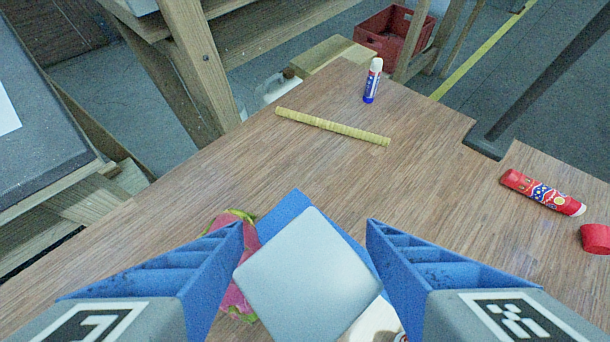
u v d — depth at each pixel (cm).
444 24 140.6
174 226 30.9
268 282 10.1
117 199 42.5
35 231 37.5
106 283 7.0
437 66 173.8
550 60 176.6
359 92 45.3
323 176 35.0
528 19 211.3
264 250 10.6
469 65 174.0
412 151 37.4
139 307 5.8
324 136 39.3
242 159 36.8
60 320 5.4
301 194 33.3
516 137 135.5
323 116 41.8
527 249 28.9
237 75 170.0
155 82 75.7
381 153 37.2
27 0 153.4
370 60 109.0
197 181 34.7
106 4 36.6
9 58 42.0
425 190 33.5
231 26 45.4
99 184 39.1
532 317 5.4
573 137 135.1
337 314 9.6
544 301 5.9
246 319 21.7
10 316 25.5
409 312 7.5
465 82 163.3
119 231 30.6
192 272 7.4
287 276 10.2
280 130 40.1
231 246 10.5
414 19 81.8
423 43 141.8
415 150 37.5
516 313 5.5
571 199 29.9
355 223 30.9
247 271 10.3
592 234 28.0
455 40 193.1
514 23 207.6
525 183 31.5
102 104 154.2
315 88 46.1
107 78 169.4
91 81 167.6
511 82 162.8
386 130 39.9
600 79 163.8
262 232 30.3
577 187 33.6
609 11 21.7
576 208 29.6
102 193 39.8
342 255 10.4
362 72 48.8
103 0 36.3
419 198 32.8
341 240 10.7
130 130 141.2
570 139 134.3
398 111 42.4
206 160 36.8
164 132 140.1
